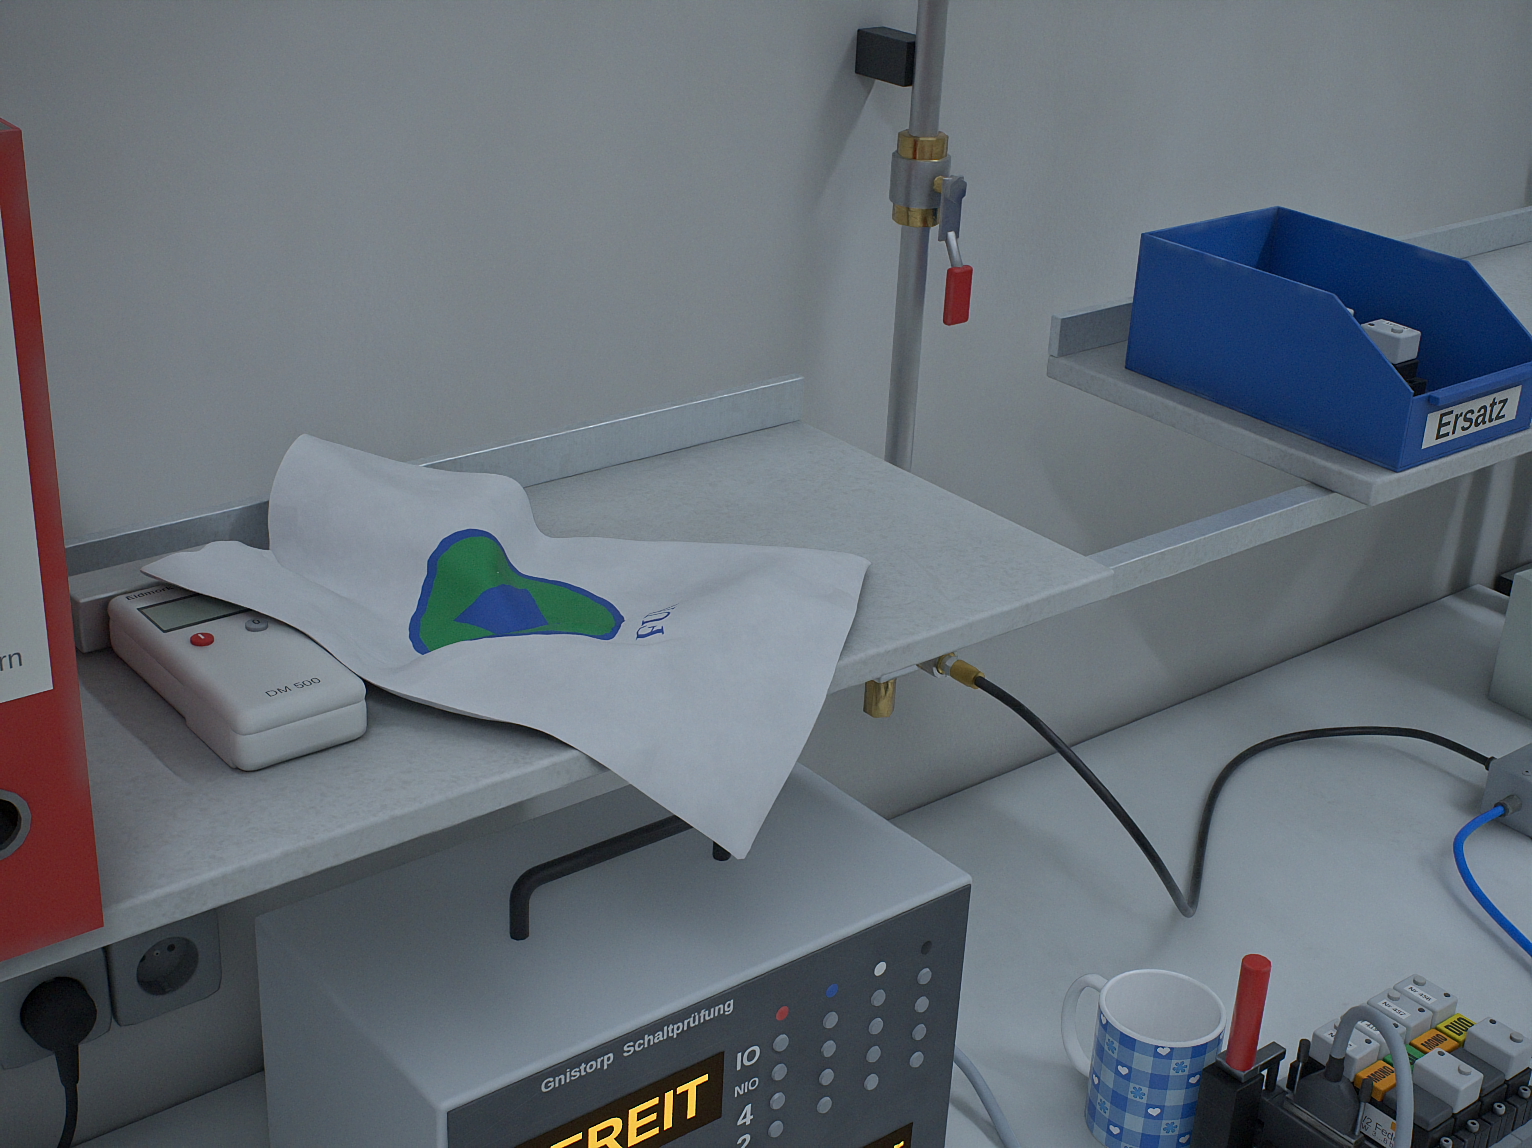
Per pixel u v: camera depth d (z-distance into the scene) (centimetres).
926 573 117.4
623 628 107.3
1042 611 116.0
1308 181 179.1
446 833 144.2
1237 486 188.6
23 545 75.4
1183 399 145.5
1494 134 194.4
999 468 167.1
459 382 131.5
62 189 111.1
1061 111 156.9
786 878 121.4
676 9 131.7
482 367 132.2
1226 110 168.9
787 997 115.3
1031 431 168.0
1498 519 220.7
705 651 103.4
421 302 127.7
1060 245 162.2
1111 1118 136.4
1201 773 182.8
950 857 168.7
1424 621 212.9
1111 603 183.0
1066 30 154.2
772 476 129.4
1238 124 170.5
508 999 109.8
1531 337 141.2
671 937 115.5
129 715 98.9
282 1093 118.4
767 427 136.8
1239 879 167.6
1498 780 176.5
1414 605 216.1
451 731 98.8
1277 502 133.9
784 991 115.0
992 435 165.2
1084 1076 144.2
